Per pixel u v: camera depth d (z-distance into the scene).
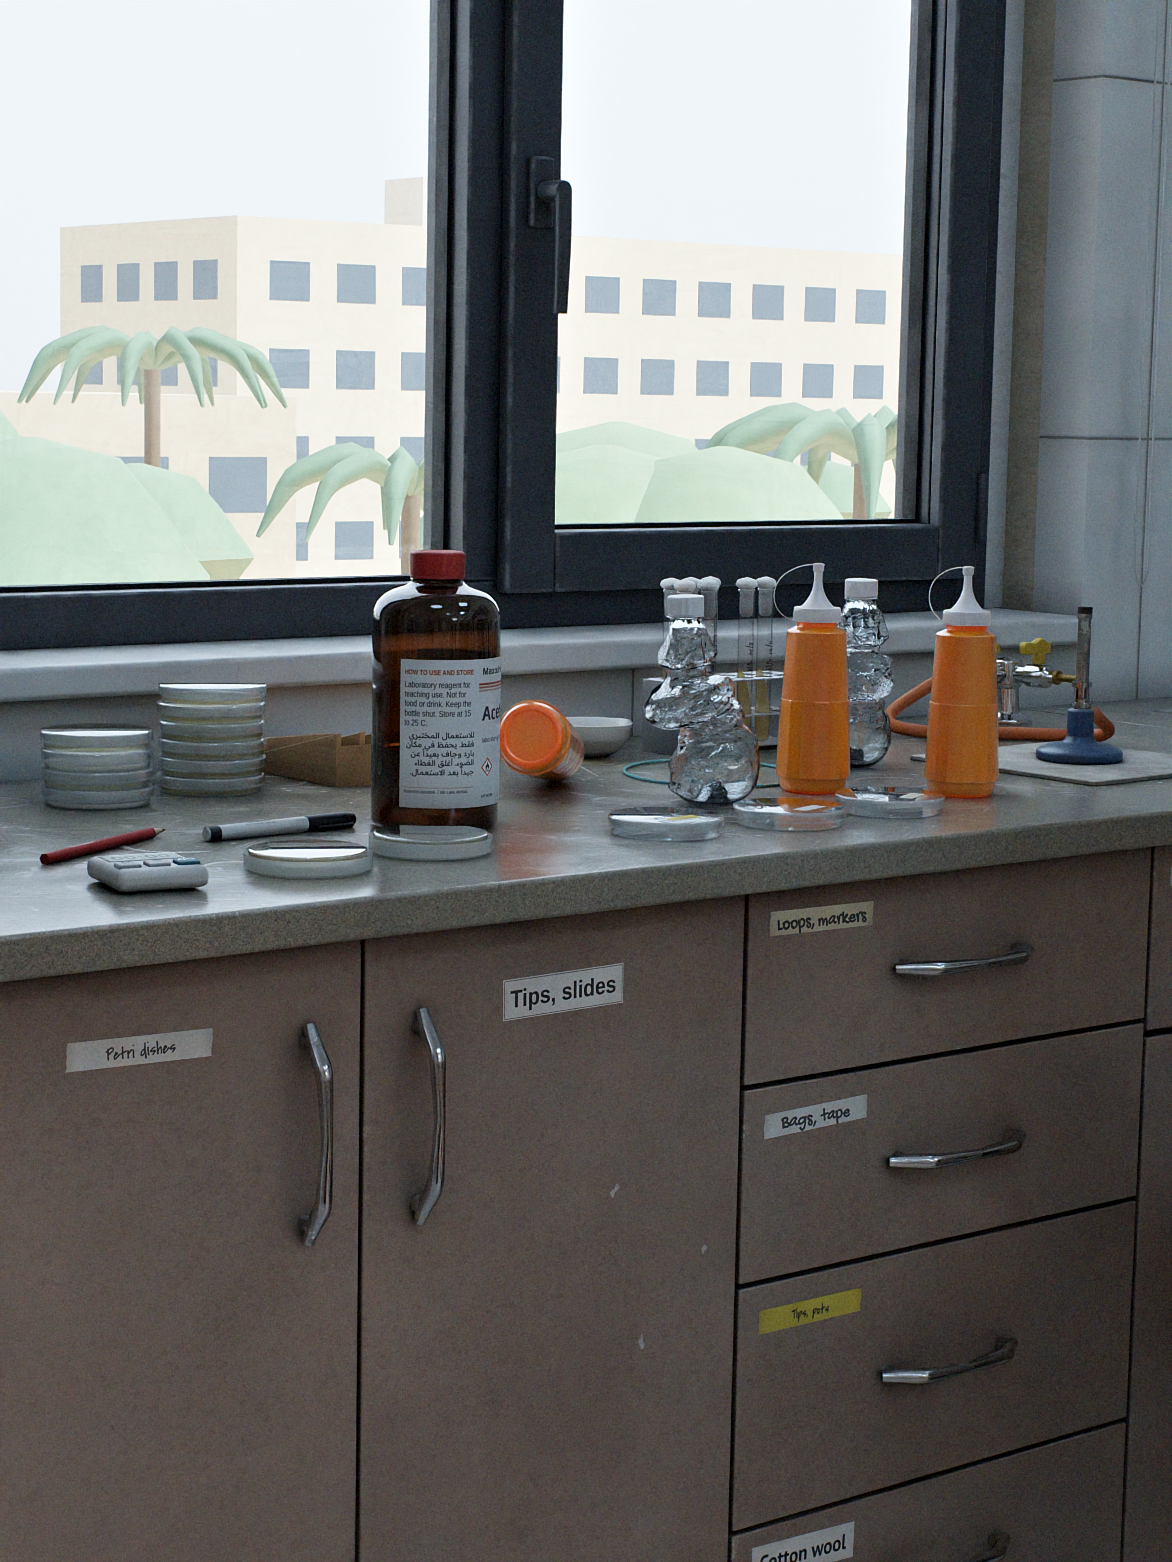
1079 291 3.304
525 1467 2.168
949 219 3.277
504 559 2.956
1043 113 3.330
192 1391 1.982
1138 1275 2.570
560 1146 2.154
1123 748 2.881
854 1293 2.357
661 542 3.072
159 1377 1.964
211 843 2.204
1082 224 3.294
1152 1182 2.568
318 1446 2.051
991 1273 2.454
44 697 2.517
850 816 2.410
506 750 2.460
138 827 2.277
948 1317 2.428
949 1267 2.422
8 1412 1.897
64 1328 1.915
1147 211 3.325
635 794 2.517
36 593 2.672
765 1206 2.287
